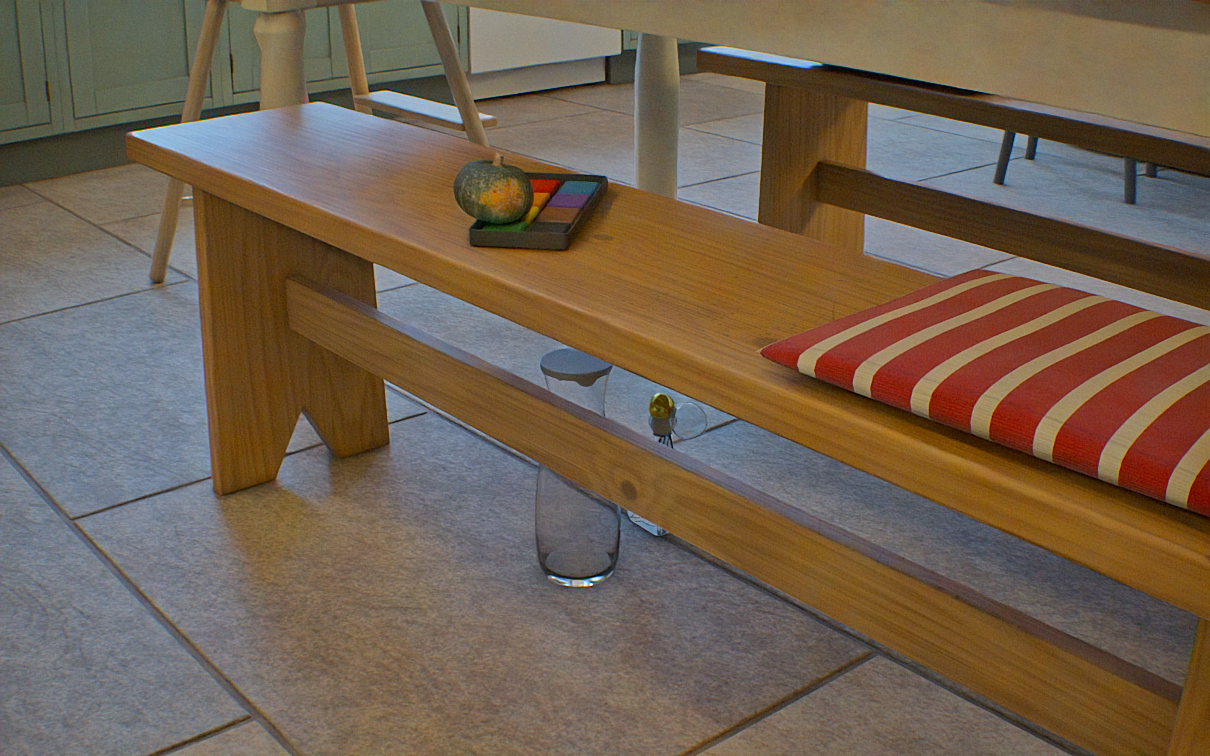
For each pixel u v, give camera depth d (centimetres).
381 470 187.3
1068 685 96.0
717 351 99.7
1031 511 79.1
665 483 126.5
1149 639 146.1
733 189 328.6
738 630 149.9
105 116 347.2
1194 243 290.0
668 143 244.2
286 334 179.4
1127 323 93.4
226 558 164.5
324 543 168.2
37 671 141.1
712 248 123.5
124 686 139.0
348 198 140.6
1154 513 75.7
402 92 409.8
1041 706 98.4
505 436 145.3
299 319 176.4
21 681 139.2
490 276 116.7
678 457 126.3
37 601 154.3
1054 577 159.2
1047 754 128.0
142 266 274.8
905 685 139.6
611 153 364.2
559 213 130.3
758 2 122.9
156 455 191.5
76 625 149.8
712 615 152.9
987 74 106.1
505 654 145.7
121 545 167.1
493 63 420.4
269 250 174.3
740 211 310.1
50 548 166.1
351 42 267.9
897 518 173.7
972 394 83.6
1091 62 98.7
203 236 168.2
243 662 143.7
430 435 197.9
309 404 184.6
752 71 224.6
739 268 118.0
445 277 122.0
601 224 130.8
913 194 221.9
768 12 122.2
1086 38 98.5
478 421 148.7
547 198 136.4
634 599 156.2
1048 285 102.6
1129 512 75.9
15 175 341.9
